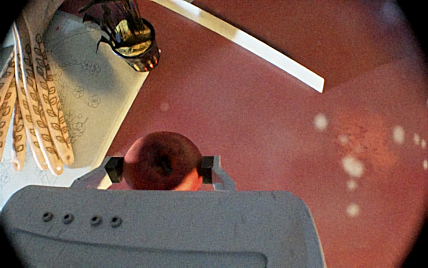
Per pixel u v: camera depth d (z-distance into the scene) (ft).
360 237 0.813
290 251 0.274
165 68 0.877
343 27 0.920
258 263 0.278
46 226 0.327
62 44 0.878
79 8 0.905
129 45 0.717
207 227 0.324
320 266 0.243
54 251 0.294
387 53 0.913
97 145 0.835
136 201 0.376
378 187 0.839
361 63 0.901
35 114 0.733
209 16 0.852
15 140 0.762
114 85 0.864
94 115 0.848
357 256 0.804
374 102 0.881
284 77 0.883
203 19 0.887
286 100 0.872
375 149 0.857
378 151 0.857
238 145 0.847
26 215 0.345
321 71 0.891
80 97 0.855
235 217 0.337
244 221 0.330
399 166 0.851
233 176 0.833
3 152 0.813
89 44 0.883
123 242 0.305
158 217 0.344
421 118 0.880
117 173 0.538
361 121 0.870
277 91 0.876
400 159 0.855
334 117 0.869
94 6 0.907
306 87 0.881
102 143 0.836
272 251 0.283
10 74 0.733
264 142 0.851
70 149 0.798
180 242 0.304
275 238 0.300
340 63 0.898
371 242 0.811
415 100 0.890
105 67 0.872
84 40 0.884
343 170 0.844
